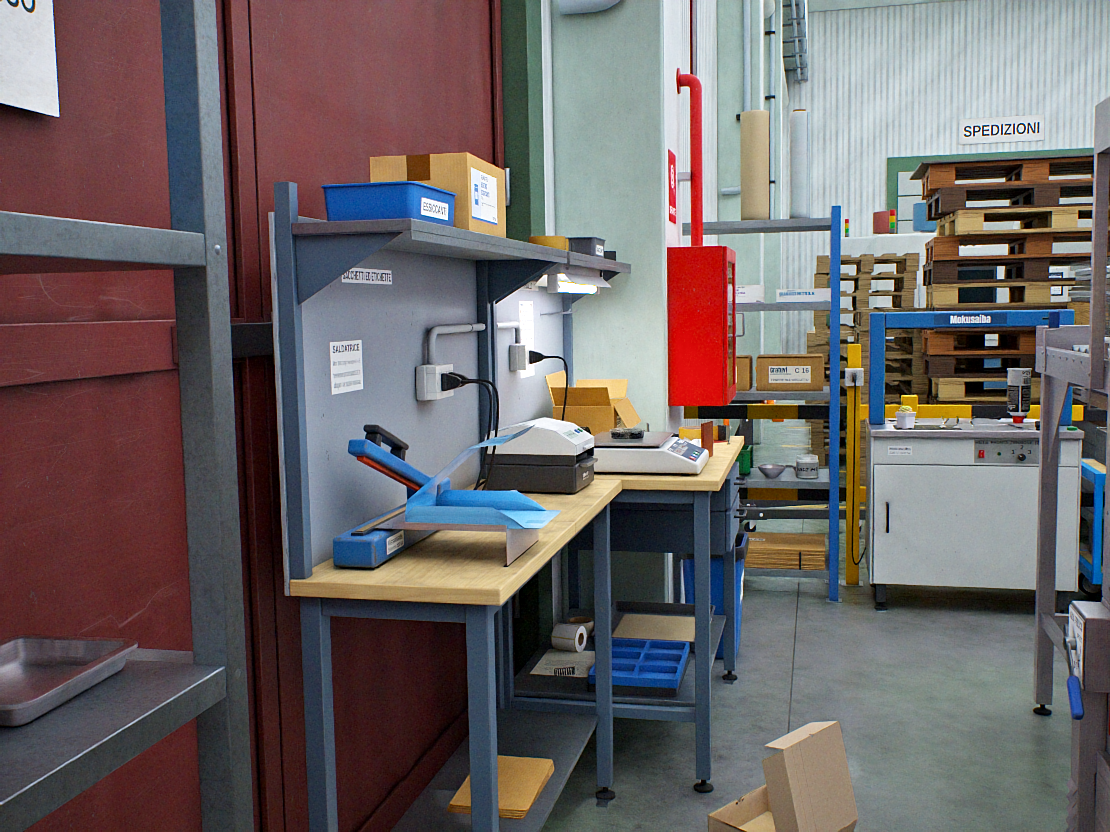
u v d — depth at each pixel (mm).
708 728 3043
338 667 2433
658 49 3903
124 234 878
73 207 1562
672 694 3130
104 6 1640
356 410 2223
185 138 989
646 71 3920
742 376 5091
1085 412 5060
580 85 3980
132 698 947
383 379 2360
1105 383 2736
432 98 3019
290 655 2179
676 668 3241
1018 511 4639
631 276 4004
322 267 1887
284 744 2156
